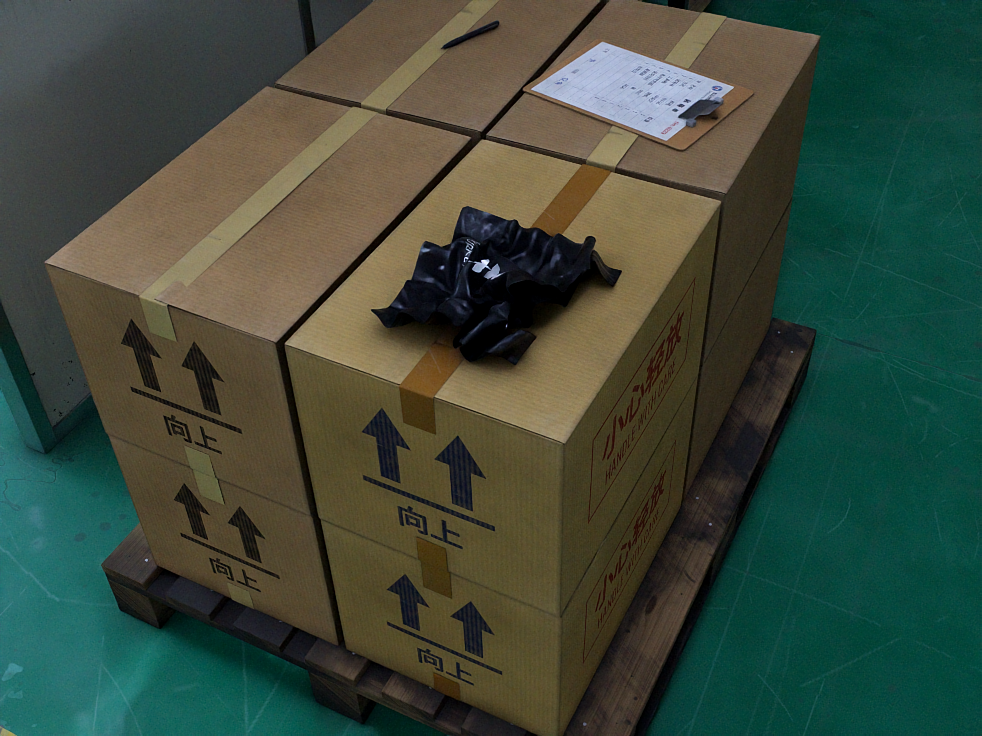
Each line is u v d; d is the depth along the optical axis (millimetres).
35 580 2276
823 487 2401
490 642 1727
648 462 1800
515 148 1821
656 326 1579
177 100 2578
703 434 2170
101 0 2283
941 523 2323
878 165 3269
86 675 2115
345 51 2072
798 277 2909
